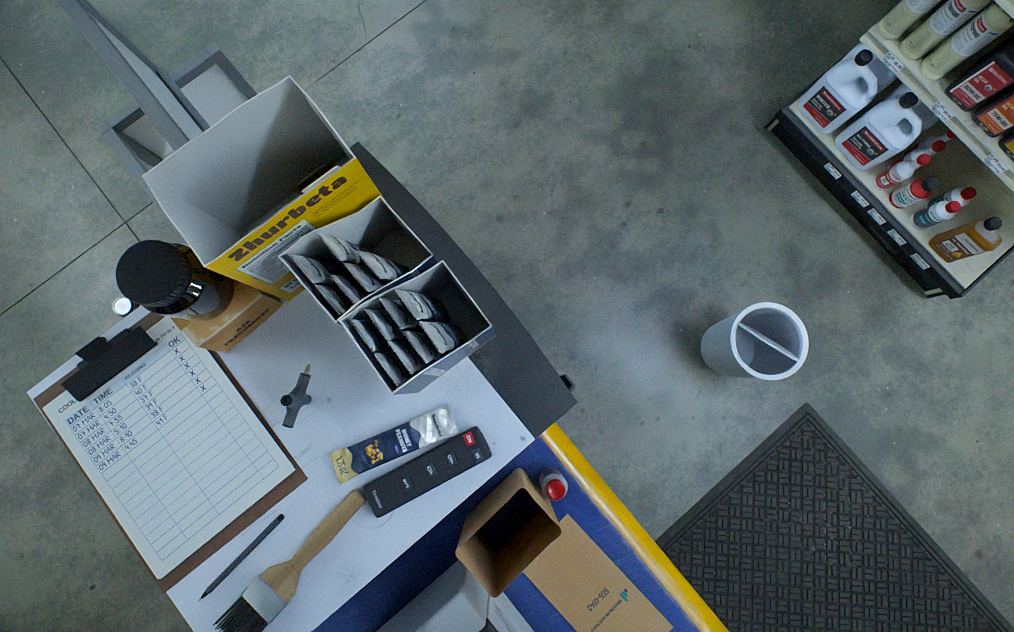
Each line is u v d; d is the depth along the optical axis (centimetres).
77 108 219.5
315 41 224.0
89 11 91.4
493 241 211.7
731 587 192.7
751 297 208.7
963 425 201.8
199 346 67.6
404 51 223.4
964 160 195.9
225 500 71.1
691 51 223.7
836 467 199.2
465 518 98.8
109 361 72.5
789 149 216.7
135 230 212.1
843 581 193.1
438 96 220.6
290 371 74.1
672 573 101.9
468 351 69.5
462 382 73.9
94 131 218.1
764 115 219.6
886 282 209.7
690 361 205.1
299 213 57.9
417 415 73.2
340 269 68.8
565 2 226.8
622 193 214.7
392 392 56.8
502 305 75.4
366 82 221.4
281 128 64.0
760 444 200.5
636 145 217.6
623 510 104.1
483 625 77.4
